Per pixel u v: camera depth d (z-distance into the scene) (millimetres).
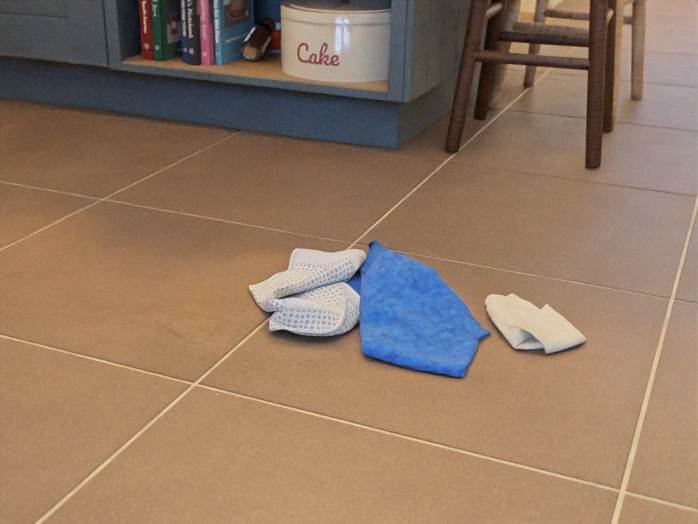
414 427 948
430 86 1827
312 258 1274
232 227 1450
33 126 1971
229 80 1865
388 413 971
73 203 1542
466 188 1634
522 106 2179
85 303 1200
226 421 954
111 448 909
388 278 1150
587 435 938
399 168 1734
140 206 1537
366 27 1768
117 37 1935
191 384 1021
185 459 893
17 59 2141
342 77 1801
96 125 1984
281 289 1145
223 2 1893
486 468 886
